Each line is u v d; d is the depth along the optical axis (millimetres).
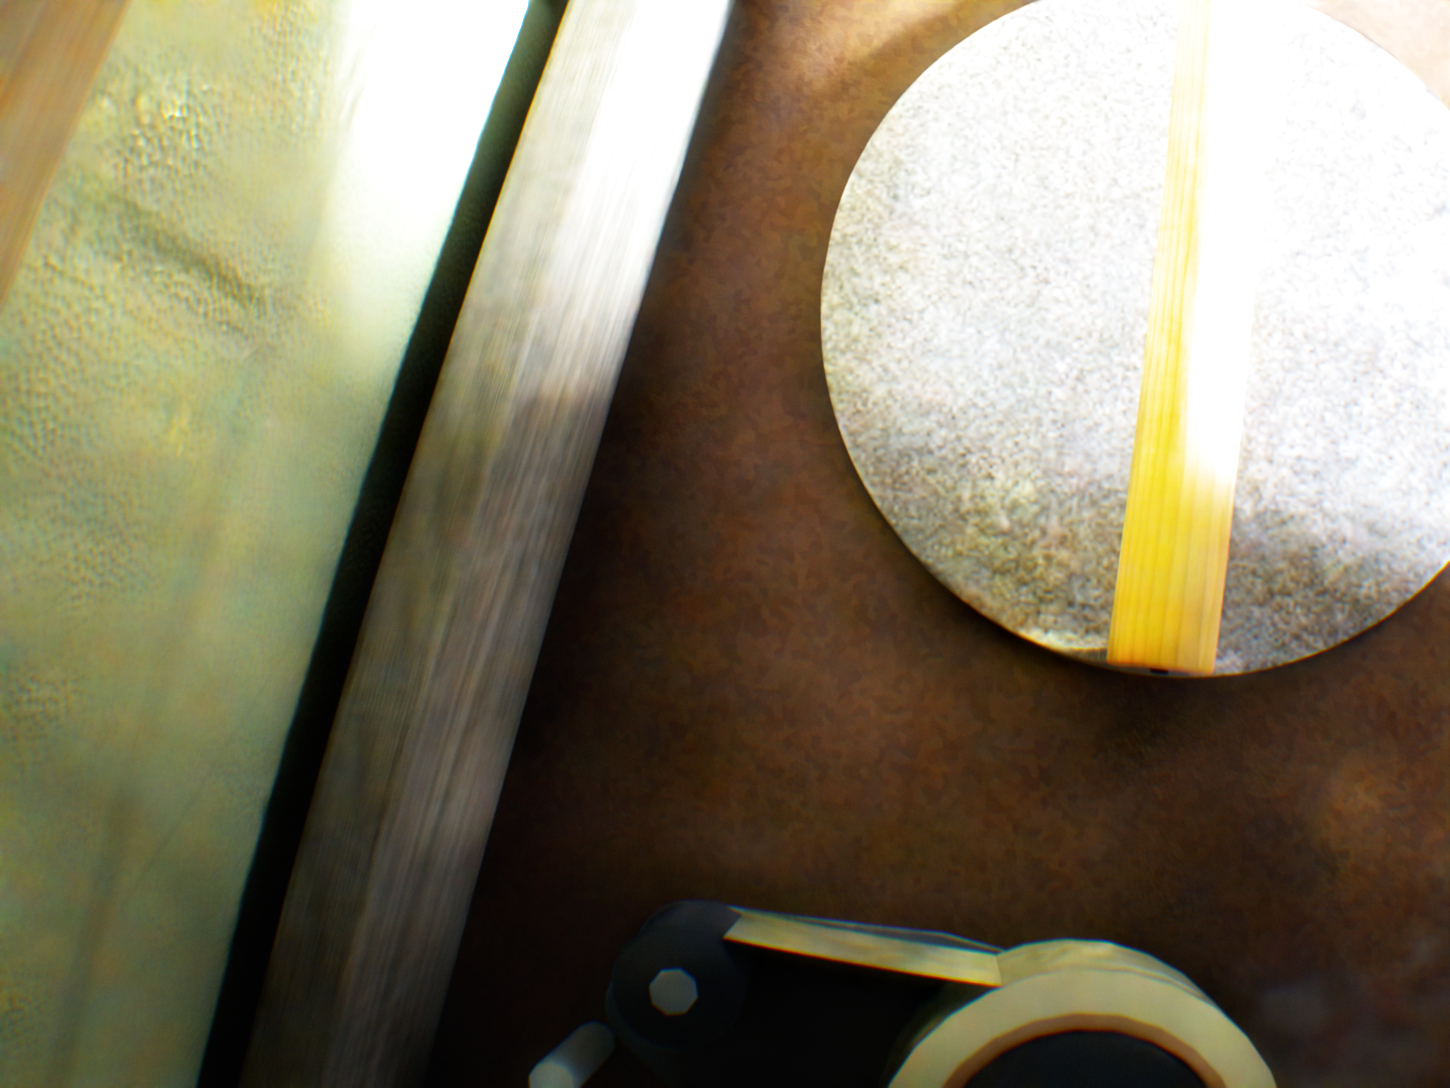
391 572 323
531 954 362
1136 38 465
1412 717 383
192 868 270
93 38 175
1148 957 348
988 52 464
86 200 213
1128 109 455
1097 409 416
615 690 394
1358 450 408
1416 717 383
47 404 209
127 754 242
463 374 344
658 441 425
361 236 316
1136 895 366
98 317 221
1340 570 394
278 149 273
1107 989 311
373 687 312
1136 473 355
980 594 395
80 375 217
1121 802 378
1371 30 474
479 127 374
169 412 247
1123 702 389
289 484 299
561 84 375
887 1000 352
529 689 394
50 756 216
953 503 406
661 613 404
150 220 232
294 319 291
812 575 407
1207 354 359
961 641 398
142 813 248
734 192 457
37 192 168
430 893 331
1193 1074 299
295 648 312
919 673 395
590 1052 323
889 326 428
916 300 431
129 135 222
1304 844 370
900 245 439
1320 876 366
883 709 391
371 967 295
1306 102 454
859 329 428
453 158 361
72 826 223
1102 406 416
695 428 426
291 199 282
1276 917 361
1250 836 372
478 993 357
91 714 229
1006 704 390
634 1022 308
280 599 301
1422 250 433
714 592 406
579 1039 328
